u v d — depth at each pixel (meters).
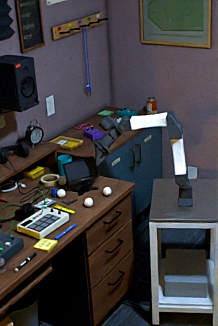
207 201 2.893
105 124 2.826
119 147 3.347
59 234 2.547
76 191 2.921
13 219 2.698
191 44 3.517
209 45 3.457
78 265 2.801
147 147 3.660
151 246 2.827
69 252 2.799
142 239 3.849
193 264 3.117
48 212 2.657
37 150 3.084
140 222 3.909
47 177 3.071
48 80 3.362
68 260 2.826
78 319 2.964
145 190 3.747
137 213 3.706
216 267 2.833
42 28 3.204
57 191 2.940
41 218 2.601
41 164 3.239
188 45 3.530
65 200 2.834
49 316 3.086
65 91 3.527
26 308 2.839
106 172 3.268
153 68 3.745
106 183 2.992
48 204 2.796
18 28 3.050
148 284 3.388
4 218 2.712
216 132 3.681
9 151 3.036
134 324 3.071
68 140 3.402
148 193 3.794
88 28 3.619
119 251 3.011
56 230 2.581
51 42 3.322
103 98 3.922
